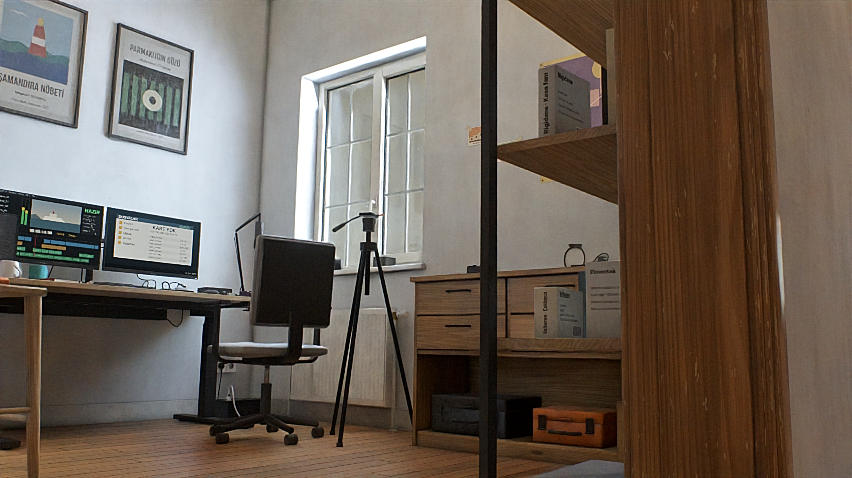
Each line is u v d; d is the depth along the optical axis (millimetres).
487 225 1399
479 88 4030
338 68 4864
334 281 4562
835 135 1422
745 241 855
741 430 825
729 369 841
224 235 4886
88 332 4110
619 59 997
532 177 3741
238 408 4515
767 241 872
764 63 915
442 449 3329
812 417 1065
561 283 3033
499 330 3196
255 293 3383
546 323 1405
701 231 882
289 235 4890
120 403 4217
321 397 4365
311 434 3807
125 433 3686
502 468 2824
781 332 872
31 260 3702
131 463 2776
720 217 869
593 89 3579
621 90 990
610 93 1328
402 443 3514
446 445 3321
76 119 4131
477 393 3592
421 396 3480
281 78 5160
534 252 3678
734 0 899
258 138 5177
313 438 3642
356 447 3346
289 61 5127
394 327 3710
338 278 4543
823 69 1377
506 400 3195
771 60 1041
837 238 1346
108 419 4153
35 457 2154
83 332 4087
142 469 2645
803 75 1218
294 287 3479
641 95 966
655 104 939
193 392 4605
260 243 3404
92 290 3363
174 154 4636
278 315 3424
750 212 856
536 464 2934
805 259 1111
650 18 959
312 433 3682
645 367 917
